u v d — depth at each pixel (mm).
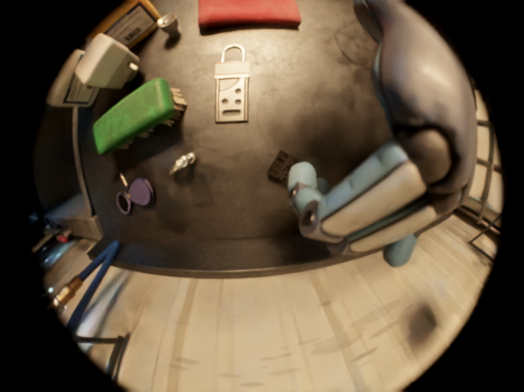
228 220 261
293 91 198
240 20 128
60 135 243
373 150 243
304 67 183
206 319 181
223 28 144
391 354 82
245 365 115
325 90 199
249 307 210
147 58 141
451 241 225
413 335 90
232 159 226
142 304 174
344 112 214
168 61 153
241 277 207
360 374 70
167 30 108
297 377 94
